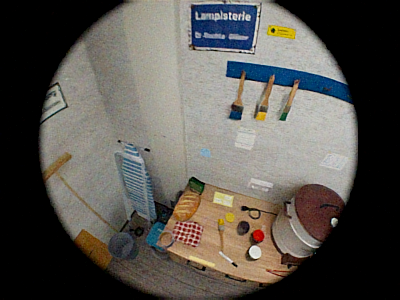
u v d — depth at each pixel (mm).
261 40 511
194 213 1013
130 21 571
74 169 948
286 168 836
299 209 626
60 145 817
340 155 651
